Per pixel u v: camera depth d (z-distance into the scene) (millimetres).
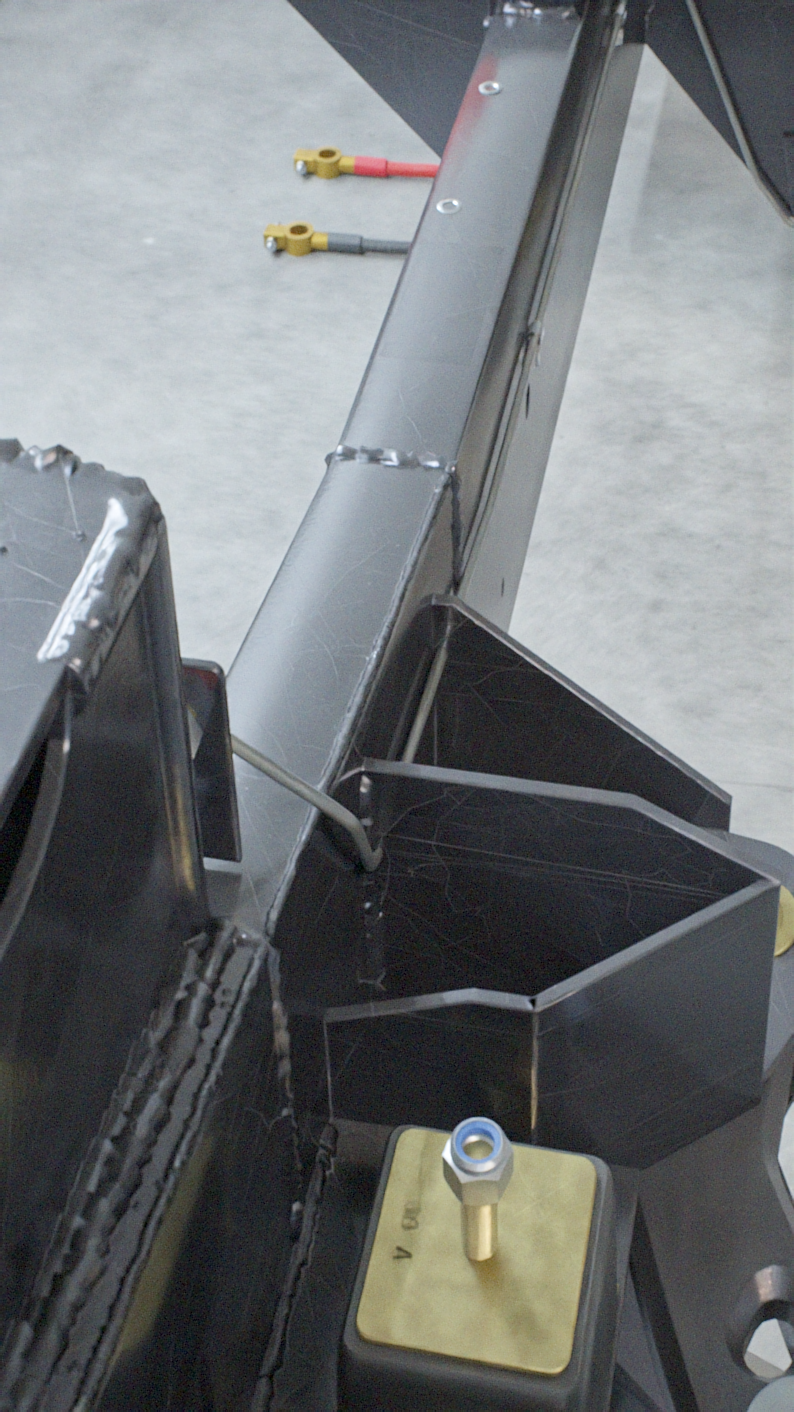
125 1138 549
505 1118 722
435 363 935
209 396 1823
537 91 1121
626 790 884
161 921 593
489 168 1061
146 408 1812
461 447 895
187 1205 558
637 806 724
